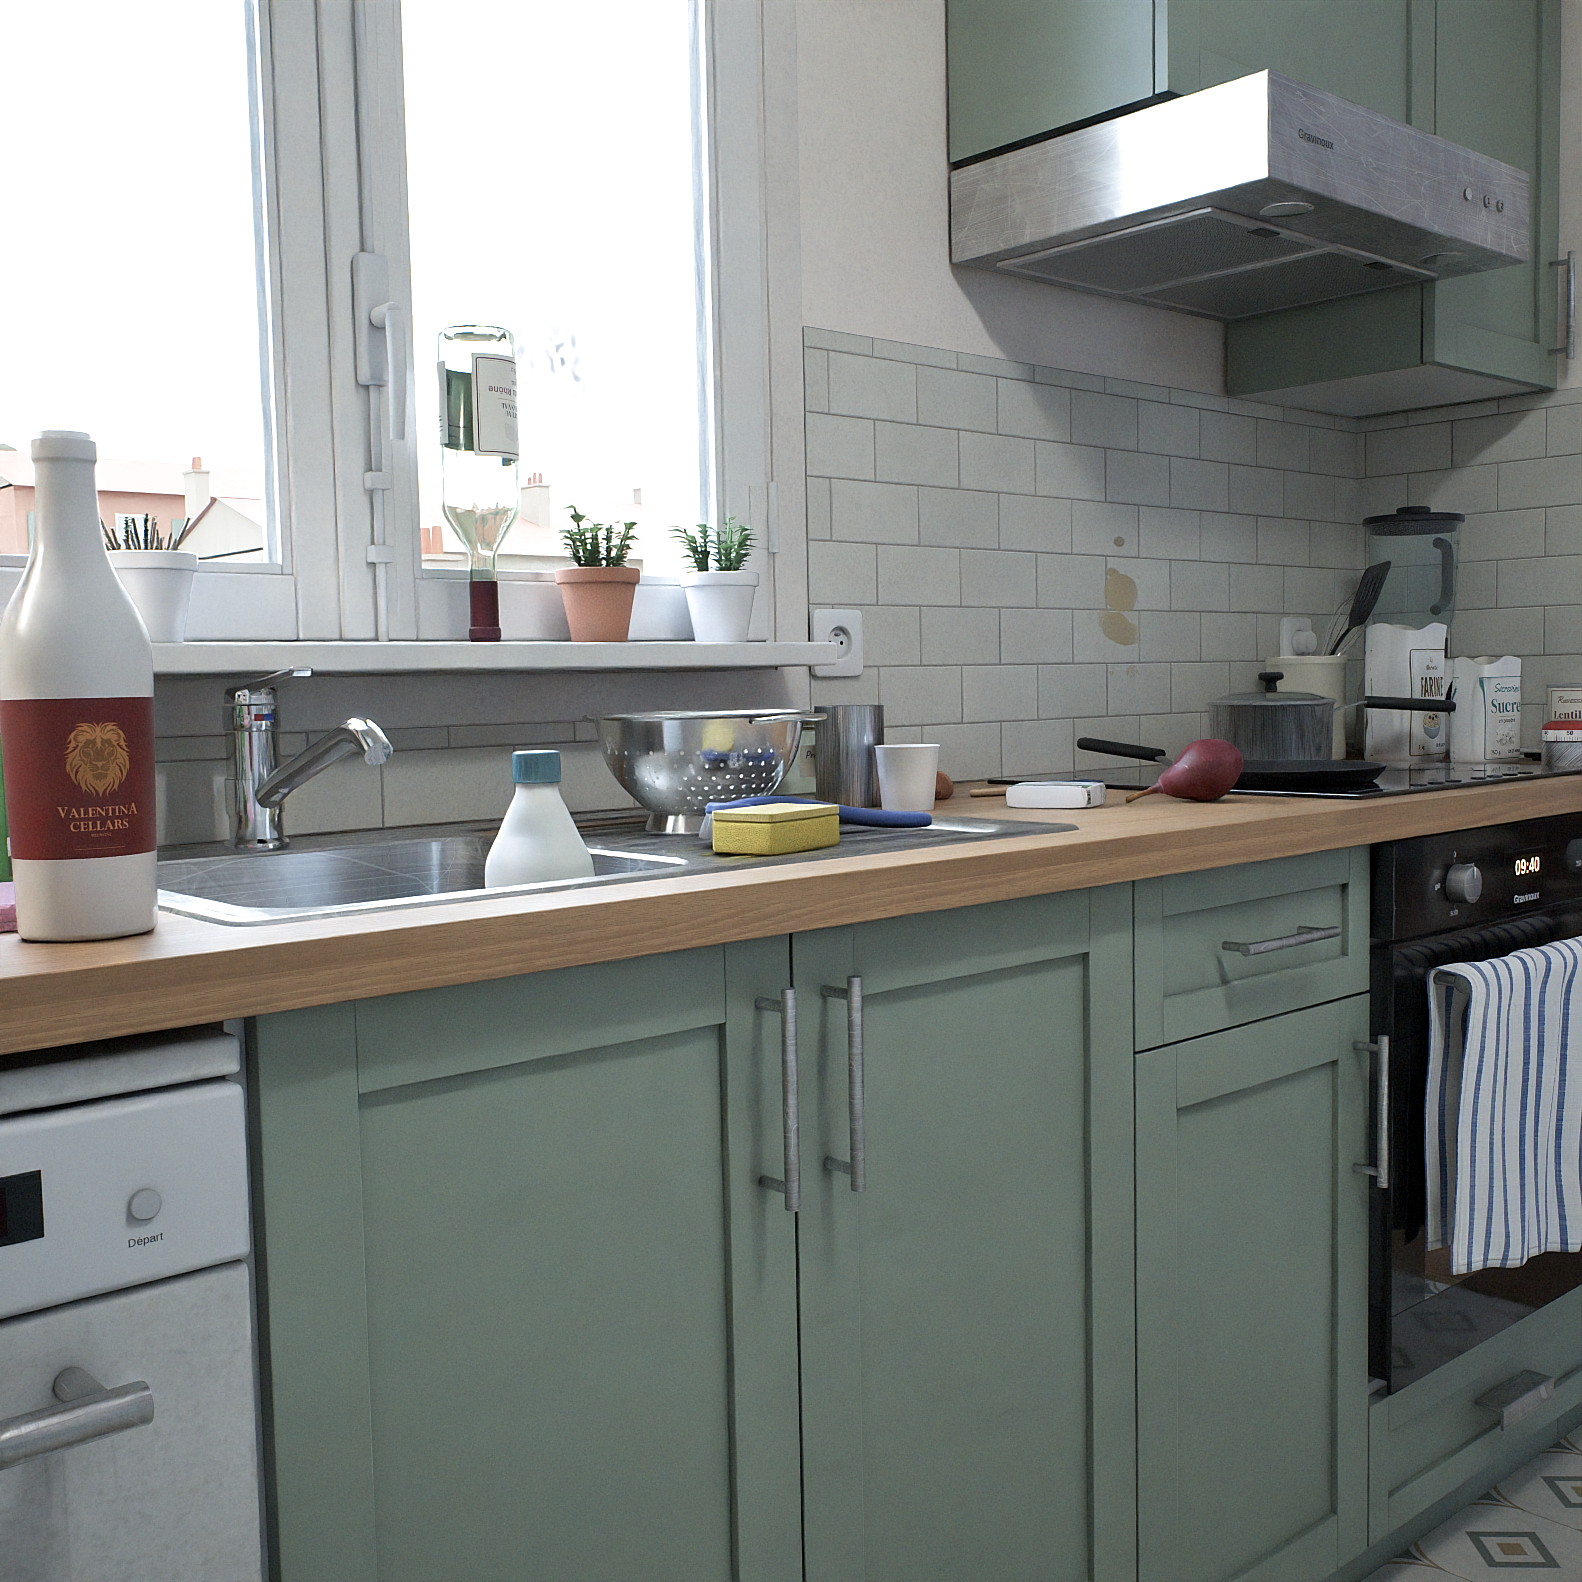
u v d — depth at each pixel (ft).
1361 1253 5.750
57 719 2.996
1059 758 7.550
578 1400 3.618
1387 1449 5.923
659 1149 3.738
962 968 4.343
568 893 3.616
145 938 3.080
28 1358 2.772
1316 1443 5.653
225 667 4.618
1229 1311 5.273
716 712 5.502
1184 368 8.089
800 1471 4.046
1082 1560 4.822
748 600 5.912
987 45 6.717
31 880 3.033
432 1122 3.353
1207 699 8.292
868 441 6.682
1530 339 8.131
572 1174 3.584
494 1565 3.493
